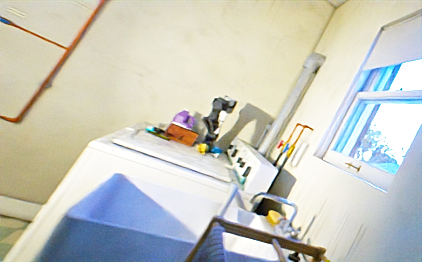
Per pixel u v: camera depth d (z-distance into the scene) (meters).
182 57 2.738
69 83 2.460
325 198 1.465
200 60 2.798
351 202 1.264
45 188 2.486
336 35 2.782
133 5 2.560
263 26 2.993
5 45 2.304
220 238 0.820
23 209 2.441
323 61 2.697
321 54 2.704
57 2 2.382
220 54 2.861
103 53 2.518
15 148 2.390
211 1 2.782
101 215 1.326
